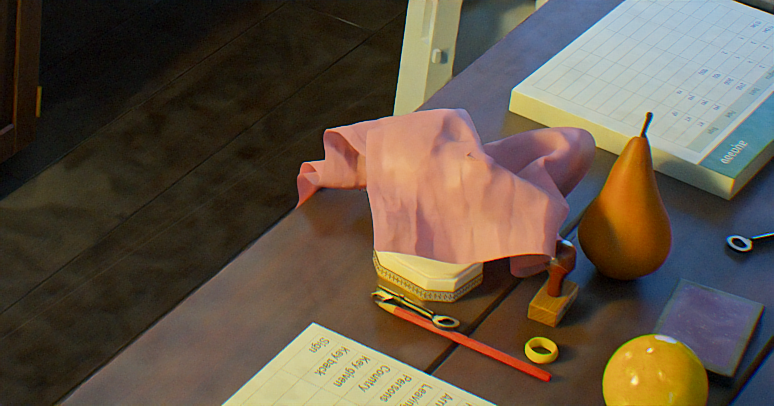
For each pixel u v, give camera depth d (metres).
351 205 1.875
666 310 1.764
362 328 1.729
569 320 1.762
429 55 3.157
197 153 3.523
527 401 1.669
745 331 1.750
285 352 1.693
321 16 3.944
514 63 2.107
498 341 1.730
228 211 3.391
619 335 1.751
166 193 3.418
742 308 1.776
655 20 2.159
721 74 2.079
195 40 3.830
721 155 1.955
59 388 2.992
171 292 3.200
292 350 1.696
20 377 3.005
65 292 3.178
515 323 1.752
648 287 1.810
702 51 2.114
